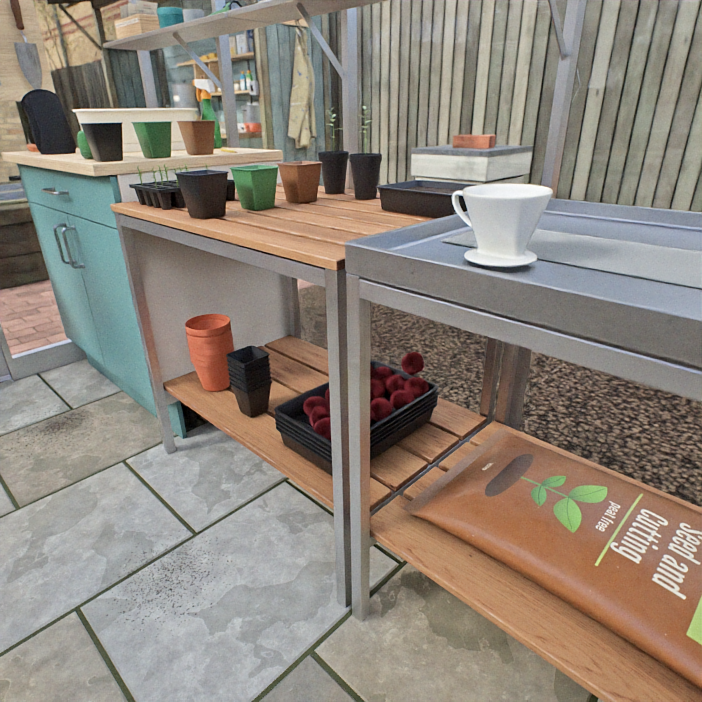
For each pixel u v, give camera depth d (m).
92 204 1.459
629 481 1.124
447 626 1.080
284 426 1.207
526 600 0.854
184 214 1.159
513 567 0.890
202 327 1.525
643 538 0.871
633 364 0.511
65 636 1.072
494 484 1.019
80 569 1.232
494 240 0.711
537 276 0.678
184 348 1.621
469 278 0.611
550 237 0.868
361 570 1.022
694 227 0.921
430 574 0.913
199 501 1.442
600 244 0.817
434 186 1.205
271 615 1.109
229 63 1.781
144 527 1.355
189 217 1.123
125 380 1.771
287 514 1.390
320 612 1.114
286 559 1.249
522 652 1.025
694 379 0.476
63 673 1.001
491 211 0.672
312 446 1.151
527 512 0.940
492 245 0.722
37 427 1.803
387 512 1.049
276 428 1.241
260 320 1.812
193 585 1.184
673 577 0.803
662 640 0.734
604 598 0.791
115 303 1.590
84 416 1.865
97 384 2.091
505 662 1.007
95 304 1.736
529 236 0.695
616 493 0.974
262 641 1.055
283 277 1.830
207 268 1.595
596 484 0.998
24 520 1.386
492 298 0.598
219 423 1.365
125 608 1.131
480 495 0.994
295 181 1.243
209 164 1.493
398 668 1.000
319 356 1.734
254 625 1.088
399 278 0.691
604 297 0.508
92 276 1.664
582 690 0.956
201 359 1.451
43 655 1.035
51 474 1.565
